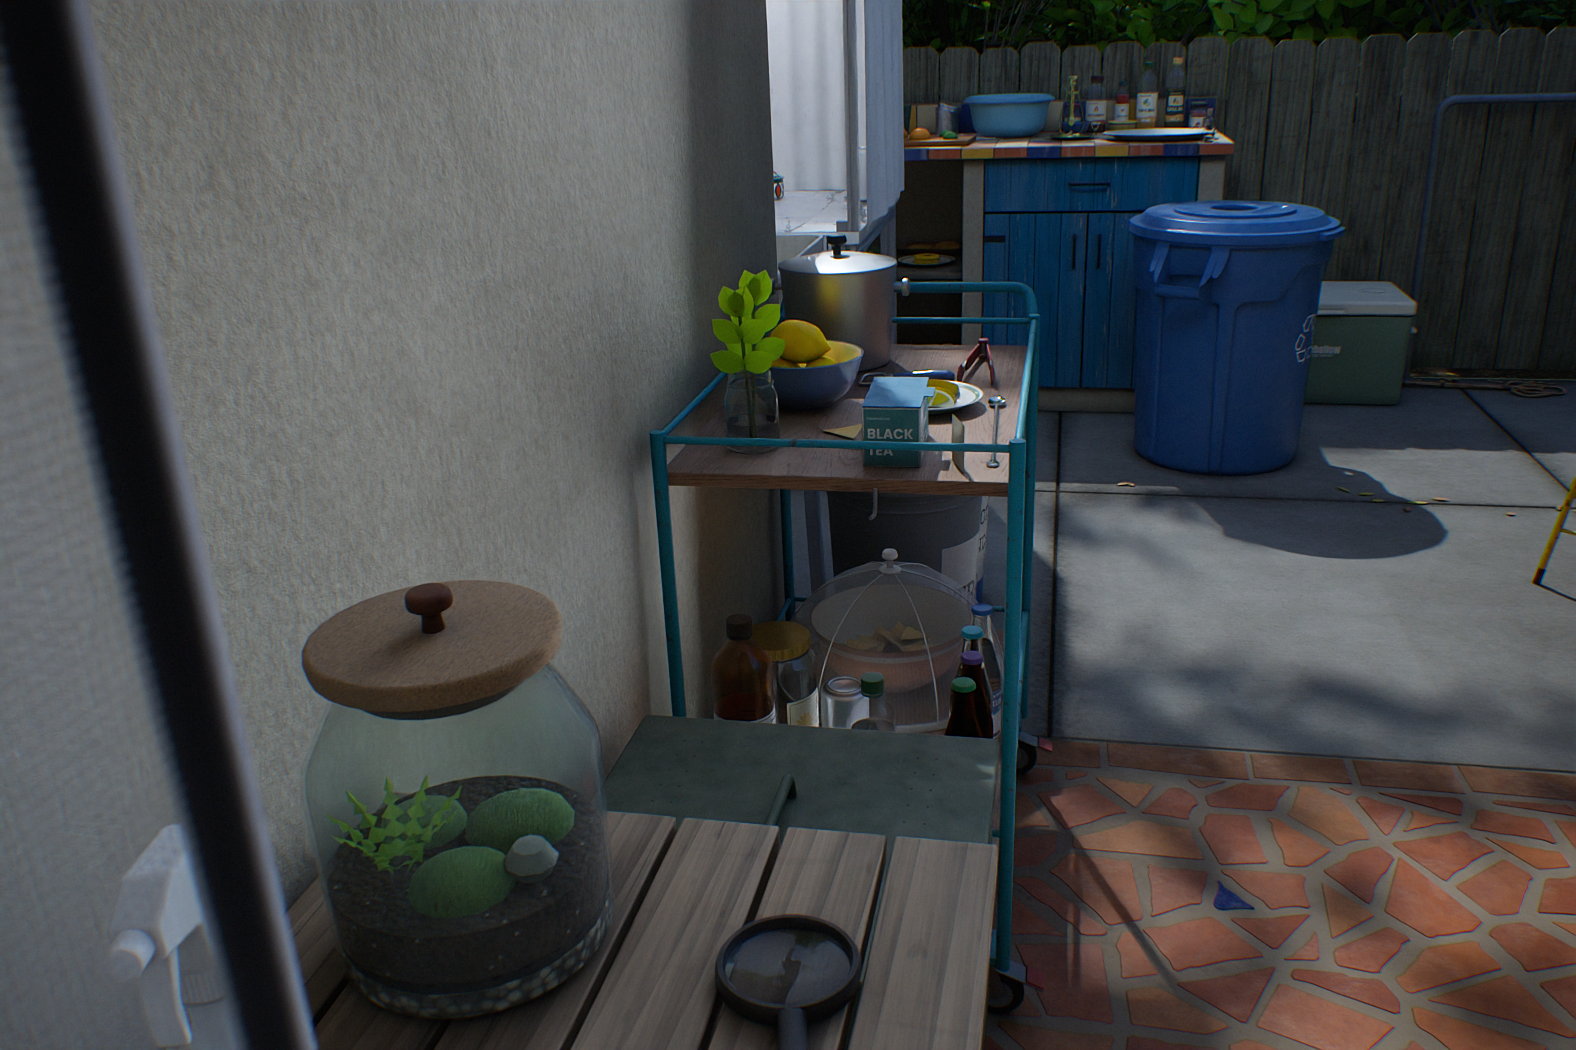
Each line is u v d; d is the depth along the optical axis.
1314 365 4.353
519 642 0.691
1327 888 1.959
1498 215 4.453
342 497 0.887
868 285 1.871
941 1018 0.703
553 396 1.252
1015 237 4.225
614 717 1.465
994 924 1.914
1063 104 4.244
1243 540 3.280
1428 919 1.882
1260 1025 1.698
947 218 4.780
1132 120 4.552
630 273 1.461
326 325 0.860
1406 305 4.218
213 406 0.747
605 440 1.401
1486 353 4.626
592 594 1.380
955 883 0.815
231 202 0.756
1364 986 1.757
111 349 0.110
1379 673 2.593
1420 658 2.646
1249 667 2.638
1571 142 4.325
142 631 0.120
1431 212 4.493
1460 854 2.024
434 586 0.707
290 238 0.815
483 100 1.077
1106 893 1.970
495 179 1.106
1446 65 4.319
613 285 1.407
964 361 1.964
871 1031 0.696
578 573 1.337
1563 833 2.067
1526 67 4.272
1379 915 1.897
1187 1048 1.665
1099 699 2.538
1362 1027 1.686
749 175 1.989
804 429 1.658
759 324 1.494
